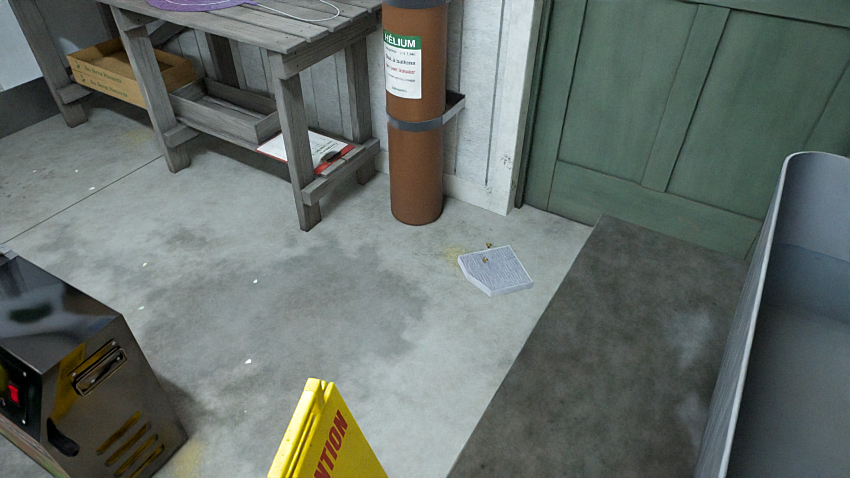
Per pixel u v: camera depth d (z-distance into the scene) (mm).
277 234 2072
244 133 2145
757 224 1747
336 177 2049
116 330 1114
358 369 1610
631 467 463
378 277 1900
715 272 641
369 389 1559
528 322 1748
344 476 977
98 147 2540
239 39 1630
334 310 1784
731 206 1771
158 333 1711
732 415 278
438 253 1993
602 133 1865
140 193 2268
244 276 1902
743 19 1465
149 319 1754
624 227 703
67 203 2216
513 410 503
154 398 1274
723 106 1614
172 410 1342
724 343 562
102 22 2813
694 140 1714
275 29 1671
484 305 1802
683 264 651
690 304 603
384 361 1632
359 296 1832
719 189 1760
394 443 1435
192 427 1469
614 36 1666
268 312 1777
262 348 1668
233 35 1634
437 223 2124
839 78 1427
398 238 2056
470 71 1876
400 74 1712
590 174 1967
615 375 532
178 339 1693
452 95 1965
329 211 2180
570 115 1890
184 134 2299
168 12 1773
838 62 1409
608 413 501
